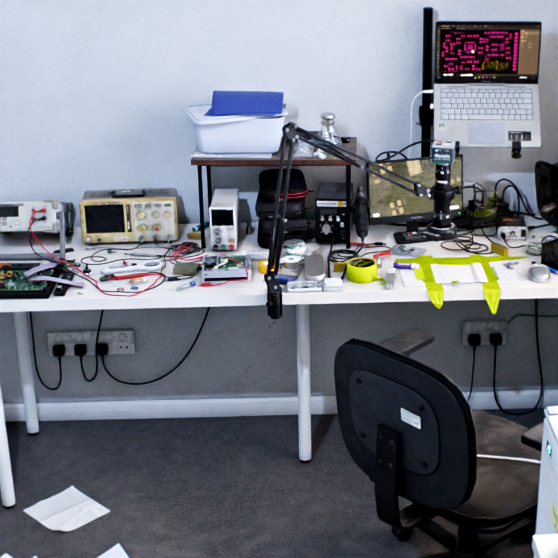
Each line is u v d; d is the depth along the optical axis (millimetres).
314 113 4024
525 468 3222
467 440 2885
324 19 3907
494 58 3815
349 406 3144
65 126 4030
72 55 3940
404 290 3583
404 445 3016
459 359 4371
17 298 3584
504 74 3839
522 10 3901
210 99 4002
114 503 3929
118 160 4076
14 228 3812
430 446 2955
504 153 4083
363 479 4028
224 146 3835
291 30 3919
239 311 4290
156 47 3934
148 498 3952
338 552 3661
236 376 4385
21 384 4388
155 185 4111
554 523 2741
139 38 3922
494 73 3840
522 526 3588
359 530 3763
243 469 4102
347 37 3929
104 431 4352
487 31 3773
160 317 4295
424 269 3714
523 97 3840
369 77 3980
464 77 3854
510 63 3819
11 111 4008
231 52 3944
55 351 4293
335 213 3880
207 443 4262
